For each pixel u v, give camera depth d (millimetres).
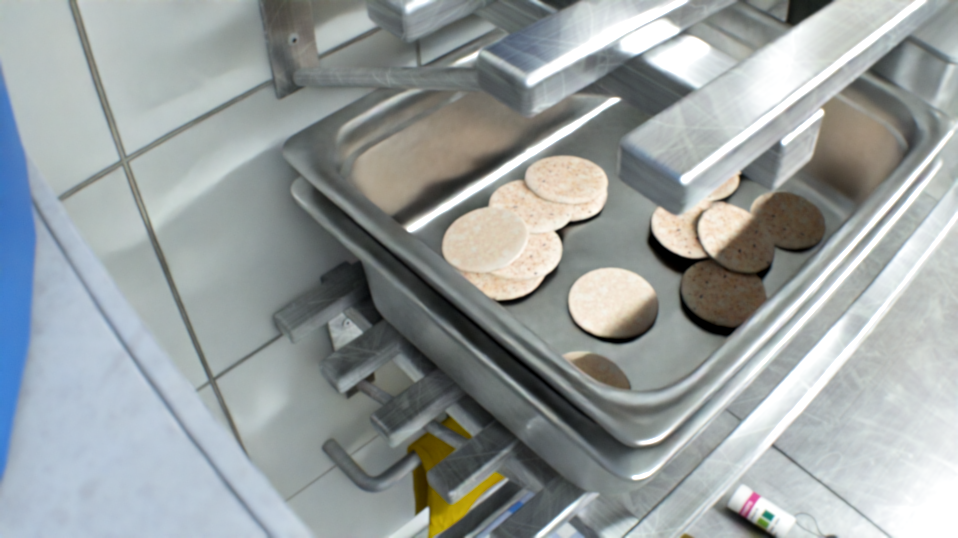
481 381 476
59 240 118
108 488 91
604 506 481
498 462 491
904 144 510
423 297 438
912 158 467
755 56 236
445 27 556
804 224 565
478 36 583
